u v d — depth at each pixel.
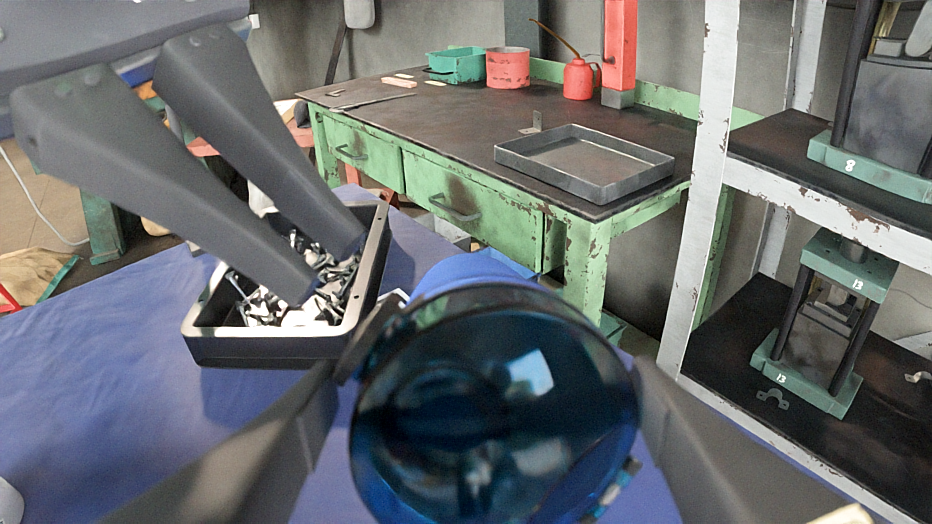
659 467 0.108
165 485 0.076
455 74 1.413
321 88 1.519
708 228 0.713
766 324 0.938
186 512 0.070
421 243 0.736
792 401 0.757
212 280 0.570
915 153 0.509
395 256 0.709
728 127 0.626
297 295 0.135
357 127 1.276
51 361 0.524
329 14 2.713
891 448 0.635
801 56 0.827
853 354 0.662
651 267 1.566
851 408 0.717
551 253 0.900
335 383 0.124
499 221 0.935
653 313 1.623
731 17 0.552
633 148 0.879
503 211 0.915
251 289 0.626
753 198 1.189
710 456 0.084
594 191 0.730
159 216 0.126
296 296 0.136
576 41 1.468
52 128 0.103
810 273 0.768
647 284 1.603
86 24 0.121
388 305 0.124
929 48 0.479
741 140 0.688
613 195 0.739
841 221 0.533
